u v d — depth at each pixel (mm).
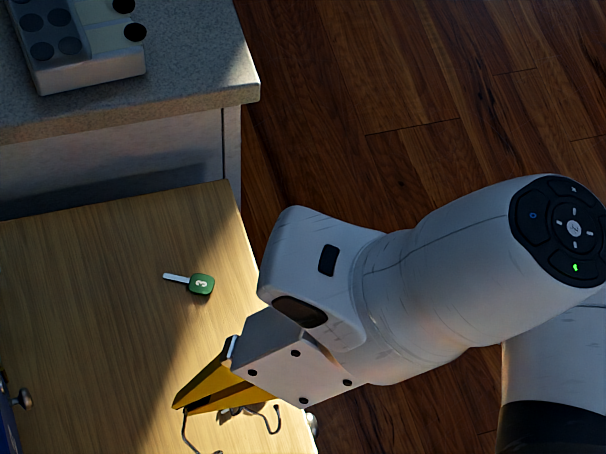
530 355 750
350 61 2441
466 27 2541
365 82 2427
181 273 1298
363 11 2502
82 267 1277
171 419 1228
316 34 2452
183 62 1294
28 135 1243
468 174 2385
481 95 2474
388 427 2125
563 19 2606
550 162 2439
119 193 1393
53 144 1273
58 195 1355
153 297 1280
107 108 1252
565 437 716
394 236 757
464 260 691
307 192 2292
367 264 747
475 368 2209
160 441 1216
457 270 695
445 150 2398
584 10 2629
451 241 698
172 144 1346
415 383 2171
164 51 1295
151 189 1409
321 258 748
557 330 748
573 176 2436
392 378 779
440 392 2174
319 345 796
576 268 686
